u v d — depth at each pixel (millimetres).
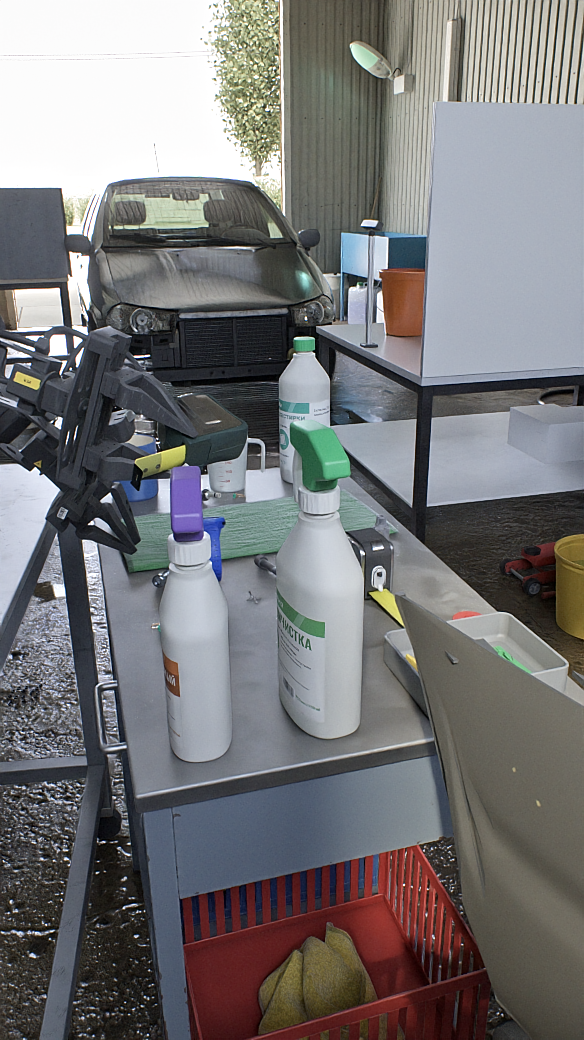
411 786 754
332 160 9108
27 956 1501
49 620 2701
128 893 1635
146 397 700
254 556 1105
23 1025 1375
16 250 5688
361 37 8740
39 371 742
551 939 537
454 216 2604
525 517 3529
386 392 5806
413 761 744
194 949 1257
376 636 901
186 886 723
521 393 5737
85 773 1695
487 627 879
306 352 1321
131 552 1005
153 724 754
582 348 2903
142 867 1422
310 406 1325
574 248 2754
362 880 1366
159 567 1064
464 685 568
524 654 851
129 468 730
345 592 676
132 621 938
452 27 7164
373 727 747
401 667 799
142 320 4948
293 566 695
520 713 524
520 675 523
